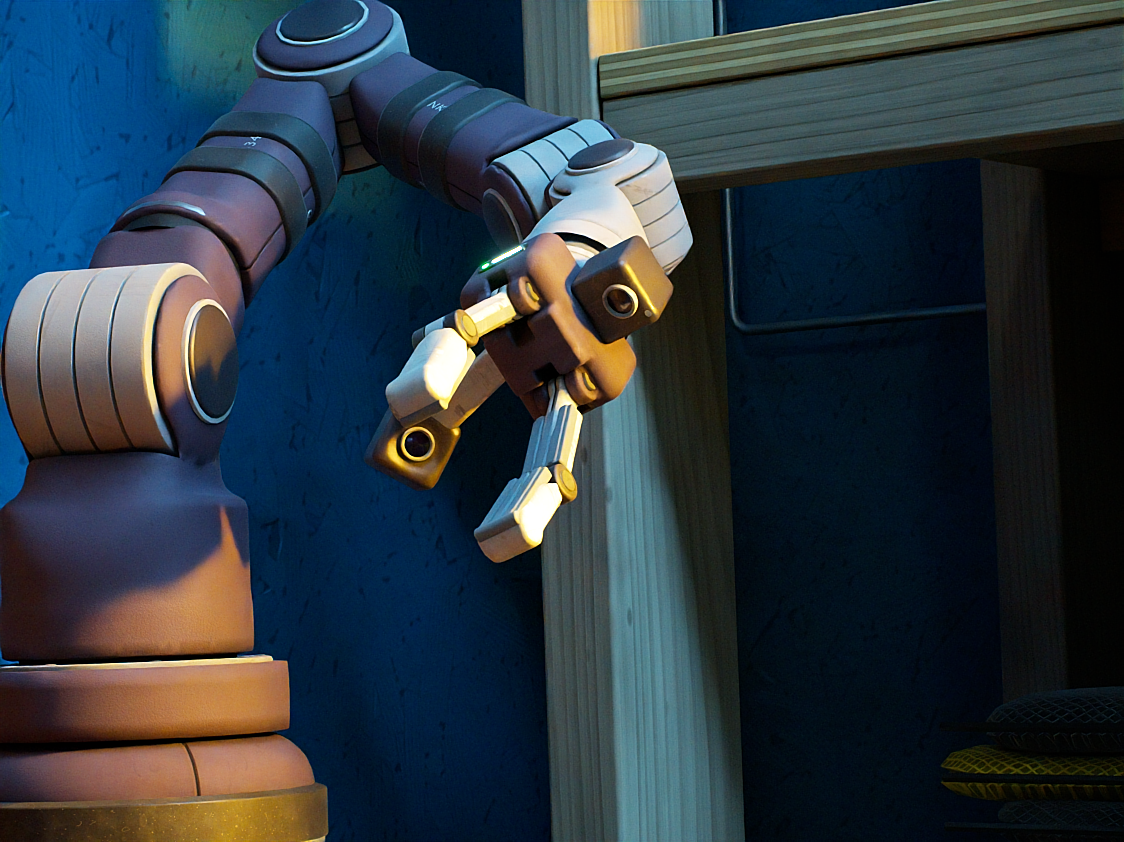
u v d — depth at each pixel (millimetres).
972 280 1869
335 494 1699
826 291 1929
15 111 1540
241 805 1095
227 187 1203
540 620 1826
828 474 1925
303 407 1684
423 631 1747
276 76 1267
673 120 1341
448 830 1753
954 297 1876
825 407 1927
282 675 1138
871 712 1903
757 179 1342
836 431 1922
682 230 1141
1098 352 1687
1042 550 1651
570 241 1076
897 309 1899
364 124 1253
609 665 1352
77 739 1094
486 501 1795
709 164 1330
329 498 1695
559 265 1046
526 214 1165
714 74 1328
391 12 1284
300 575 1674
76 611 1109
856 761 1909
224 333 1148
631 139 1354
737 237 1968
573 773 1362
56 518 1121
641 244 1053
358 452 1715
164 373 1118
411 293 1756
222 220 1188
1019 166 1664
